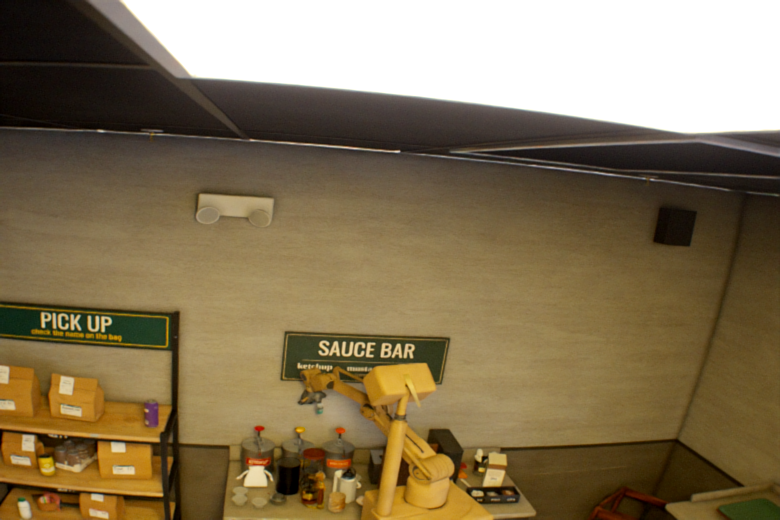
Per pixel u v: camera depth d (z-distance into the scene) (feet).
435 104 2.607
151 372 8.856
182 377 8.949
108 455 8.111
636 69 1.268
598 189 9.269
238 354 9.000
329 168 8.566
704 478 9.692
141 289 8.547
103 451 8.127
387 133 4.840
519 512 8.331
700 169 4.637
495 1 0.889
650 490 10.996
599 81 1.477
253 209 8.310
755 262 9.400
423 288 9.201
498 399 9.868
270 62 1.642
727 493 7.818
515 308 9.518
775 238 8.974
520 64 1.383
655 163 4.617
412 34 1.180
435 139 5.089
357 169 8.630
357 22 1.112
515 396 9.906
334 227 8.776
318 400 8.751
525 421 10.062
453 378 9.642
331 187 8.634
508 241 9.236
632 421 10.451
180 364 8.897
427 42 1.244
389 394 6.084
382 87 1.998
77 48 1.652
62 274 8.312
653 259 9.714
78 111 4.304
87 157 7.996
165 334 8.629
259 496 8.272
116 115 4.619
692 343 10.254
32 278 8.251
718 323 10.161
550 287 9.528
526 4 0.886
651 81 1.380
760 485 7.930
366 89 2.006
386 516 6.576
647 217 9.518
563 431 10.246
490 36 1.133
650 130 2.628
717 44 0.945
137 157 8.111
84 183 8.073
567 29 1.009
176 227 8.424
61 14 1.211
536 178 9.070
